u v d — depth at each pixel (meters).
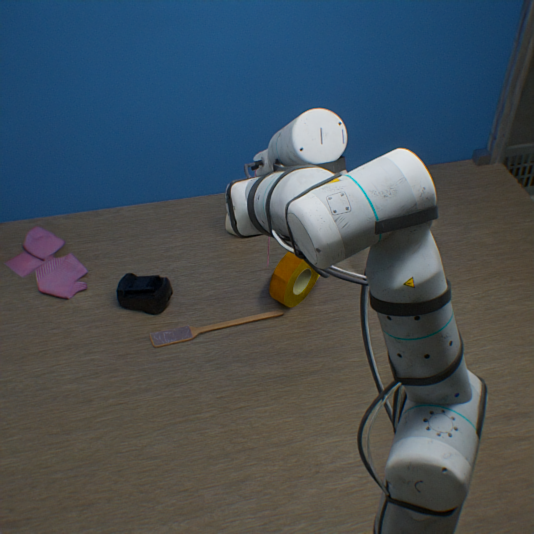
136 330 1.983
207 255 2.193
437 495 1.239
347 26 2.165
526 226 2.332
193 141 2.259
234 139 2.290
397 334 1.197
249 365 1.913
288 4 2.083
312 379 1.889
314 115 1.466
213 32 2.076
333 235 1.084
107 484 1.669
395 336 1.202
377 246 1.158
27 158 2.159
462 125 2.474
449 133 2.480
